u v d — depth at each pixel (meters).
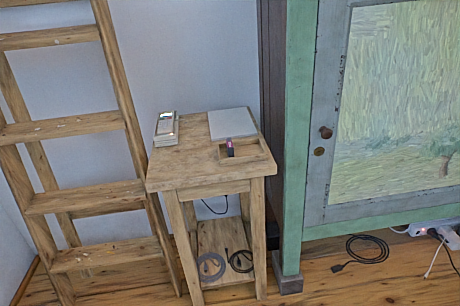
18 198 0.926
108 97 1.038
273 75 0.837
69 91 1.009
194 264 0.977
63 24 0.899
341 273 1.199
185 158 0.825
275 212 1.102
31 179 1.174
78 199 0.963
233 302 1.135
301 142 0.787
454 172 0.935
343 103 0.749
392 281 1.151
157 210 1.008
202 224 1.309
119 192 0.975
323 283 1.169
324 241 1.342
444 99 0.782
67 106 1.036
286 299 1.127
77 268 1.046
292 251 1.029
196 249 1.219
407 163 0.888
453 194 0.980
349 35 0.658
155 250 1.070
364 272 1.194
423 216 1.021
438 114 0.806
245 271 1.089
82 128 0.852
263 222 0.901
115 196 0.963
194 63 1.013
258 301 1.129
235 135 0.895
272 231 1.298
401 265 1.206
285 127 0.773
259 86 1.045
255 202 0.852
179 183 0.749
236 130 0.921
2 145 0.869
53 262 1.060
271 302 1.122
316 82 0.700
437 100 0.781
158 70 1.010
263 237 0.938
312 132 0.775
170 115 0.969
